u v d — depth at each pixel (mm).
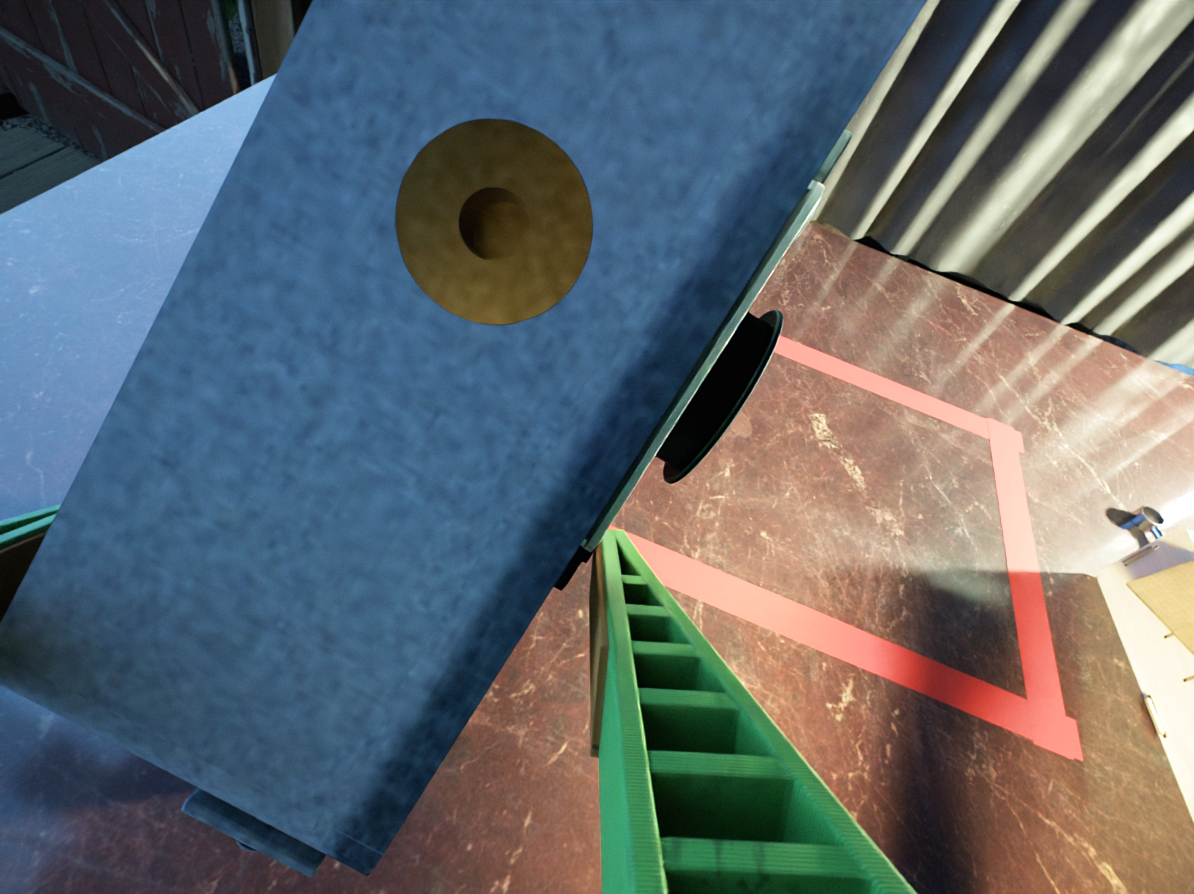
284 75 70
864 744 531
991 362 931
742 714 63
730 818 55
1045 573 700
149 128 1659
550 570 79
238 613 80
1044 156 920
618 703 62
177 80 1526
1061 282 1037
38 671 81
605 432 76
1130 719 611
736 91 70
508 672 495
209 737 82
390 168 72
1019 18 826
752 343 134
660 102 70
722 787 54
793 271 952
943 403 843
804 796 53
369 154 71
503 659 81
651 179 72
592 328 74
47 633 80
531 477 77
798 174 71
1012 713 583
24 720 406
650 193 72
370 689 81
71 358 570
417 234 73
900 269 1034
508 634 80
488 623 80
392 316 74
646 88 70
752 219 72
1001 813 524
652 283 73
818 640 579
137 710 82
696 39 69
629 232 72
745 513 649
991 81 874
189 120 817
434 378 75
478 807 436
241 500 78
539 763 462
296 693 82
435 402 76
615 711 62
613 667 69
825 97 70
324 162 71
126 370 576
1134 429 914
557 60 70
